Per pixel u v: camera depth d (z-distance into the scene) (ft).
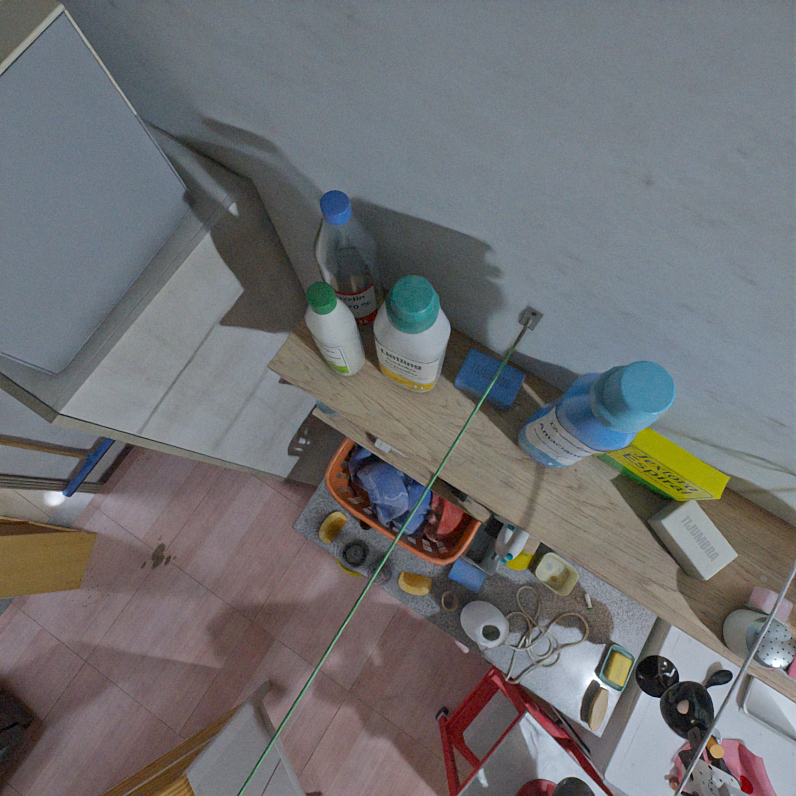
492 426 2.277
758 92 0.797
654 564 2.118
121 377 2.185
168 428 2.773
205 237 2.173
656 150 0.986
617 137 1.011
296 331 2.404
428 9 1.004
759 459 1.826
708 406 1.708
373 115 1.384
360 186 1.756
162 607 7.587
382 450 3.379
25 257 1.622
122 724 7.184
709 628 2.052
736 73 0.791
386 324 1.681
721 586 2.093
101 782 7.000
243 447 3.952
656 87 0.881
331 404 2.309
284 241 2.720
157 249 2.141
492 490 2.203
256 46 1.413
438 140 1.321
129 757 7.076
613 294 1.468
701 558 1.998
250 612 7.559
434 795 6.930
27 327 1.761
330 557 7.757
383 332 1.735
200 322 2.489
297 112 1.581
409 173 1.523
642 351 1.644
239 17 1.347
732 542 2.139
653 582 2.100
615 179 1.104
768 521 2.160
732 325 1.295
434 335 1.691
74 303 1.890
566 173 1.169
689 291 1.276
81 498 8.017
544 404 2.082
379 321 1.737
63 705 7.253
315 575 7.690
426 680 7.303
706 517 2.039
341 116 1.470
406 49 1.122
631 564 2.119
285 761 6.423
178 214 2.144
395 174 1.570
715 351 1.427
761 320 1.221
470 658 7.374
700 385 1.623
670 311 1.387
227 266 2.434
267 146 1.890
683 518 2.039
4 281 1.599
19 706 7.139
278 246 2.757
